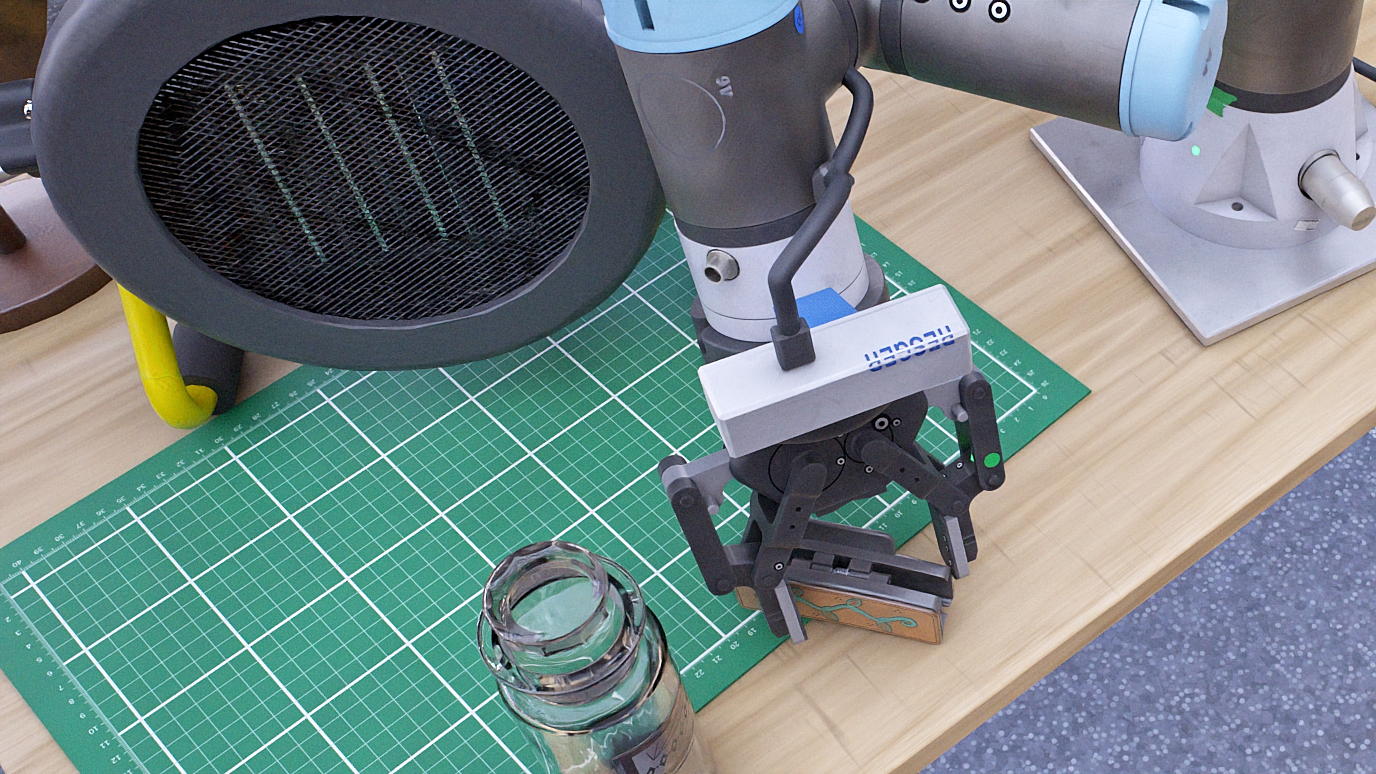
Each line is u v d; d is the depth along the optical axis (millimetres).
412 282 750
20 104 654
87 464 763
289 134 642
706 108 516
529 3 609
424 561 733
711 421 785
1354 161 845
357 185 658
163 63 585
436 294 716
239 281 716
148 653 702
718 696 699
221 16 577
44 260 822
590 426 782
